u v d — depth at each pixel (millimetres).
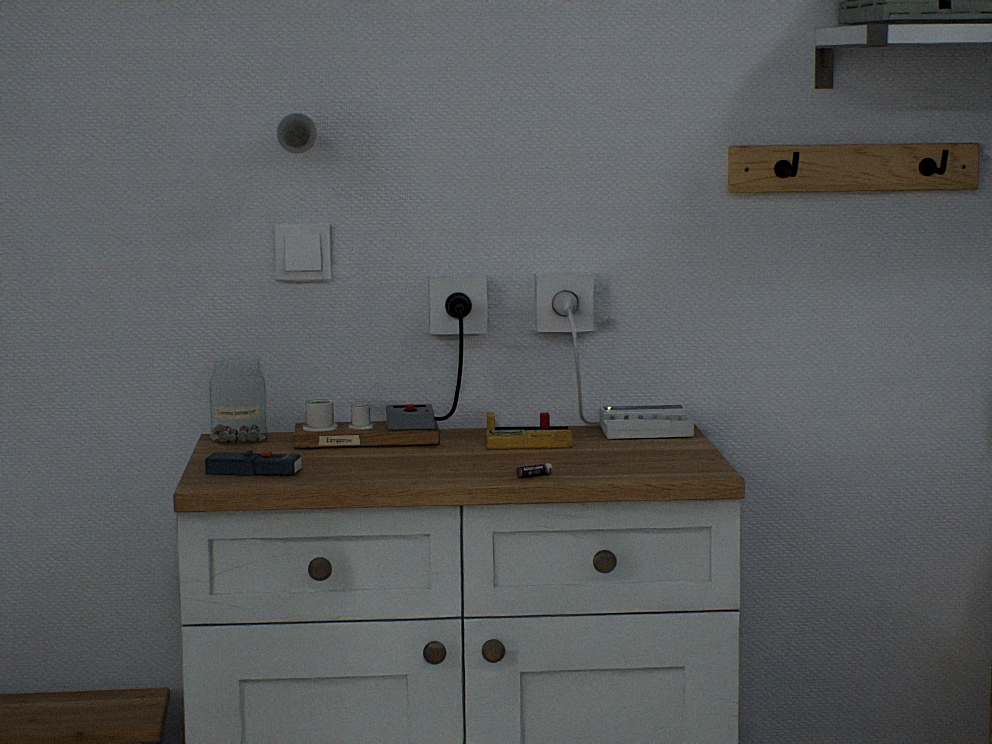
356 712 2571
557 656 2568
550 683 2581
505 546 2547
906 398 2954
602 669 2583
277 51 2809
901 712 3036
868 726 3036
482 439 2812
